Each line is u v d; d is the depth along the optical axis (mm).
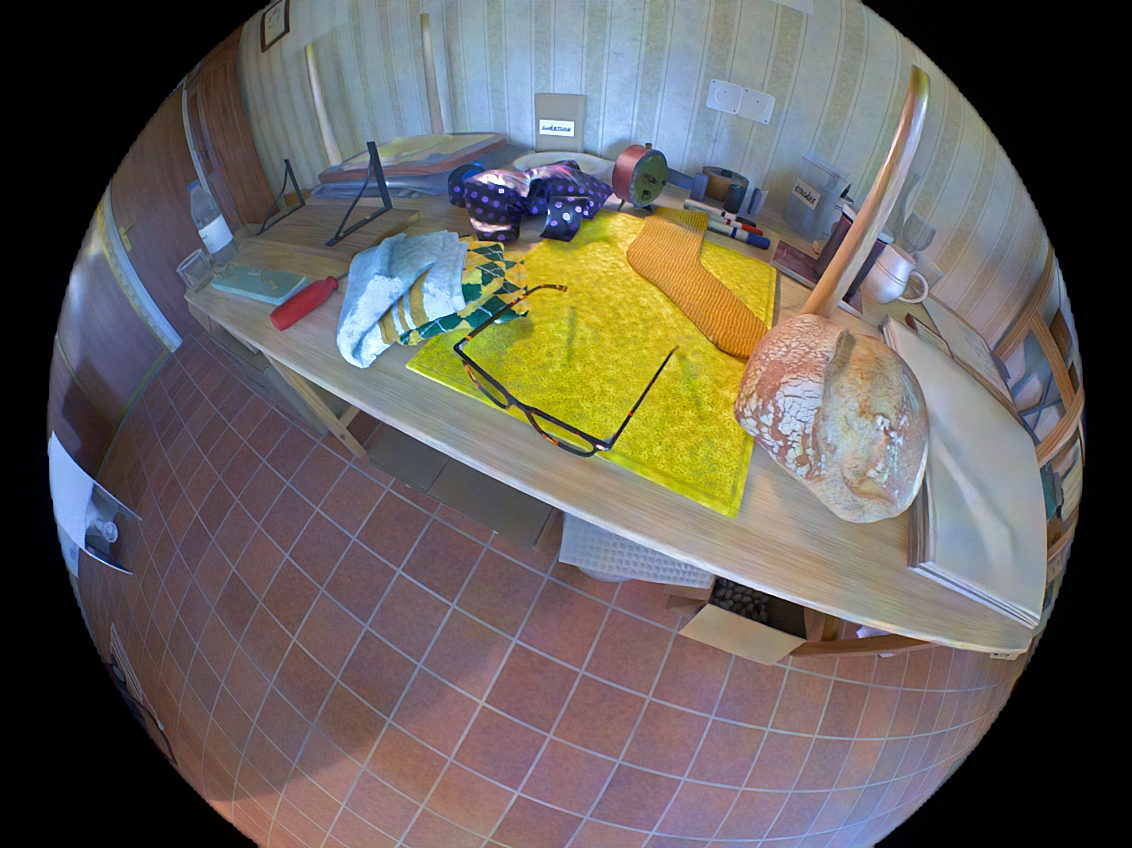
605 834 501
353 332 260
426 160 508
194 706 478
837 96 331
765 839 412
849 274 249
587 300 347
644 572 459
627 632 828
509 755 638
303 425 1148
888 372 180
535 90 588
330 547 910
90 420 757
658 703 720
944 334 393
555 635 822
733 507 228
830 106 358
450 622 826
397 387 285
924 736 455
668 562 464
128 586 622
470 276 288
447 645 792
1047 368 288
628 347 310
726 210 520
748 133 501
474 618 837
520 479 243
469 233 440
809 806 455
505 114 664
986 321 428
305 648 731
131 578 652
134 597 610
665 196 547
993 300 378
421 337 302
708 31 345
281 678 662
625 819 529
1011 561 149
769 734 639
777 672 741
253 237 485
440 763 607
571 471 247
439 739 646
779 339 239
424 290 268
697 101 491
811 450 205
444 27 460
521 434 262
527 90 593
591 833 504
